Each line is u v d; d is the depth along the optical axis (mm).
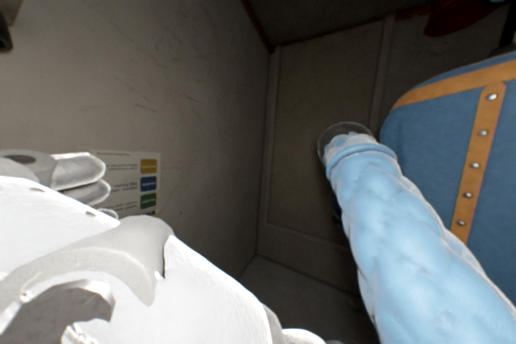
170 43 616
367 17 1116
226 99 984
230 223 1200
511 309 65
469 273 75
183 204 764
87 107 426
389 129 325
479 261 226
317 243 1448
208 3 768
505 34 758
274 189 1609
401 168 304
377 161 143
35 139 355
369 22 1150
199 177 843
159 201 646
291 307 1191
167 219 692
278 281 1425
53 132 378
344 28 1221
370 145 156
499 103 196
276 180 1591
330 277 1416
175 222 732
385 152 157
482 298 67
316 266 1469
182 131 712
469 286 71
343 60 1237
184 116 713
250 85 1248
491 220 215
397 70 1093
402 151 302
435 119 255
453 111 235
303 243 1511
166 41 601
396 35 1081
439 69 997
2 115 317
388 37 1091
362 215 117
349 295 1331
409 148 292
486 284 71
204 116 827
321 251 1436
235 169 1179
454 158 241
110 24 450
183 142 724
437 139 256
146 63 546
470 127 222
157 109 598
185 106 712
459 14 899
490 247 217
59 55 373
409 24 1046
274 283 1400
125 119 508
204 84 802
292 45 1413
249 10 1094
